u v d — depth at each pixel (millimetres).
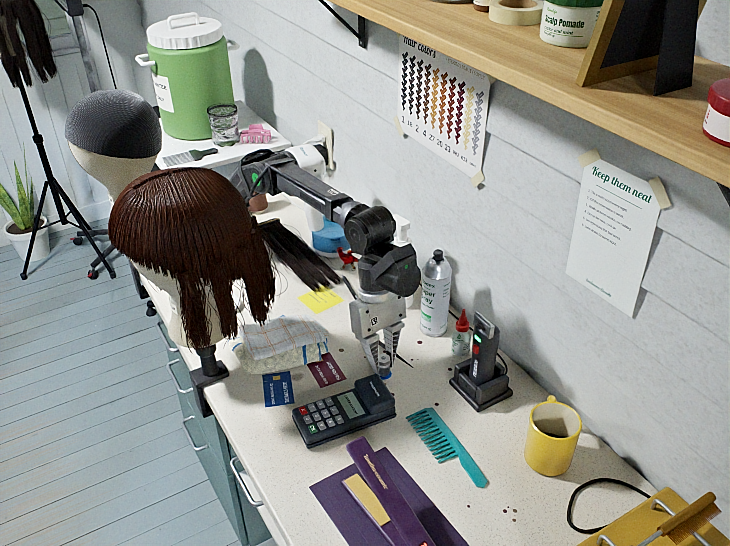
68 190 3356
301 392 1264
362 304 1194
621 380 1082
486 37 849
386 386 1210
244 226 1090
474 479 1094
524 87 745
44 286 3046
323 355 1343
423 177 1412
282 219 1763
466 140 1237
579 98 684
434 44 863
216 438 1630
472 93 1178
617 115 649
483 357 1183
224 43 1850
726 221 831
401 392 1261
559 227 1094
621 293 1018
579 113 687
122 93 1366
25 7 2493
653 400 1034
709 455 968
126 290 3014
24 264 3062
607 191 979
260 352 1290
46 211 3352
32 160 3193
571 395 1206
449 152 1296
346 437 1176
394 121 1435
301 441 1170
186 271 1033
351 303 1201
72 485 2175
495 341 1164
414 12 944
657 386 1021
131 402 2466
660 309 972
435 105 1287
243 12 2001
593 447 1150
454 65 1197
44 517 2079
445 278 1300
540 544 1005
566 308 1152
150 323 2827
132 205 1013
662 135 611
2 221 3264
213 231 1040
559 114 1026
